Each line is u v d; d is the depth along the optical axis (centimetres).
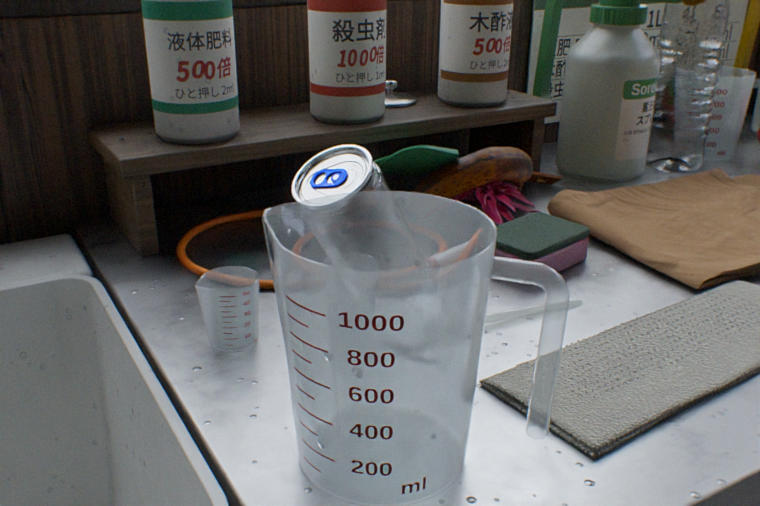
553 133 113.8
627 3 89.2
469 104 88.1
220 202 87.7
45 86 76.5
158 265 71.1
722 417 49.2
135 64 80.2
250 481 43.3
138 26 79.0
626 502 41.8
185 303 63.9
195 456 45.3
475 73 86.5
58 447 73.0
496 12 84.2
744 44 117.4
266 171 92.1
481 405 50.3
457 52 86.3
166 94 70.8
